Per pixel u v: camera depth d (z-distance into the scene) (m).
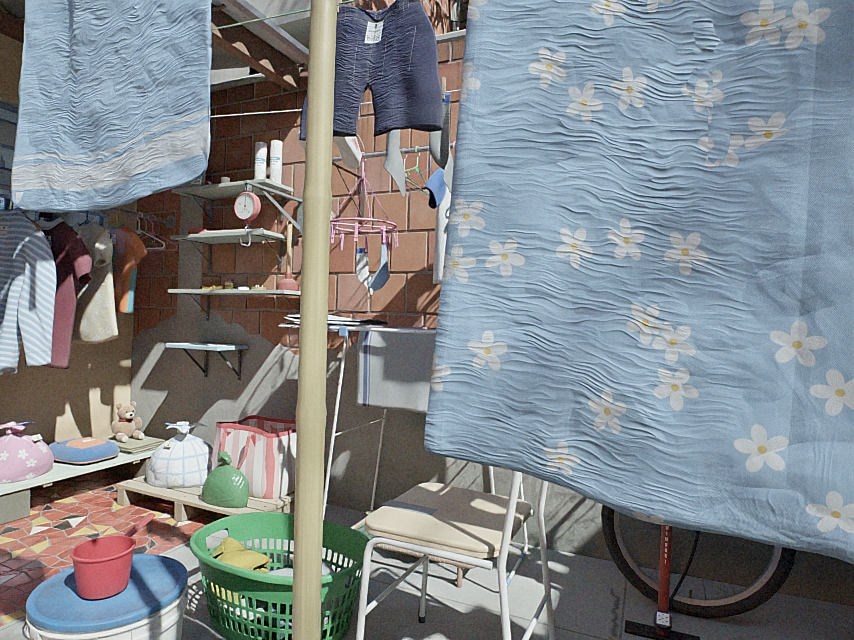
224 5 2.092
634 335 0.474
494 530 1.271
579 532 2.176
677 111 0.463
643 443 0.466
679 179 0.461
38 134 0.850
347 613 1.538
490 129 0.509
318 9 0.599
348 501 2.641
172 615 1.142
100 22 0.780
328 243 0.613
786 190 0.421
